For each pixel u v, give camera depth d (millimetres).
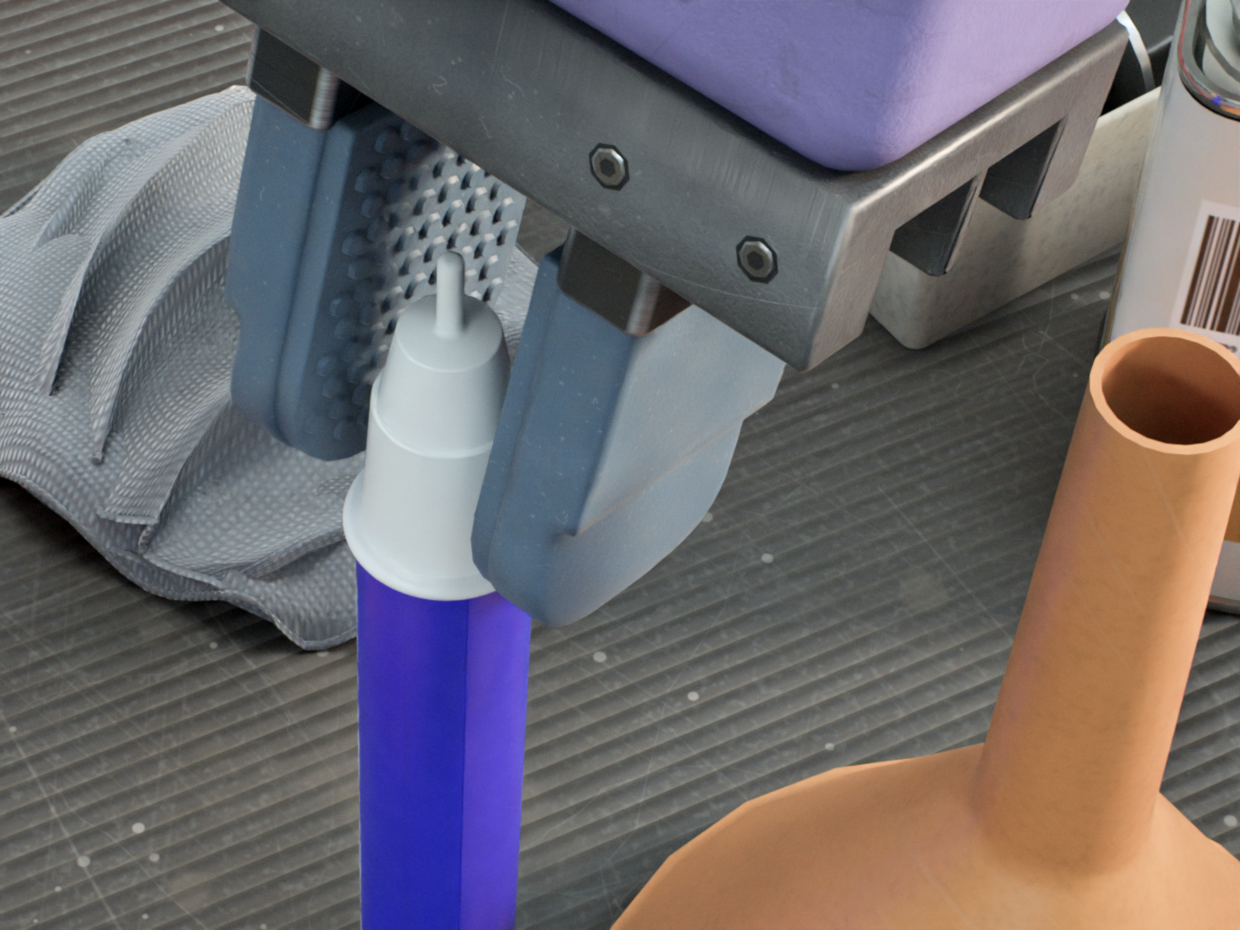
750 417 558
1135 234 494
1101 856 402
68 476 523
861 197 308
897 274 560
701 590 534
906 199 315
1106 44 340
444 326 364
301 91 350
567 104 321
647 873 500
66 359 533
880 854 424
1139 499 353
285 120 354
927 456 554
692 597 533
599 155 321
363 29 333
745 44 304
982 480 552
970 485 551
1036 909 406
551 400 348
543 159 326
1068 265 581
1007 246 563
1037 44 319
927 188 318
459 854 428
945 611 534
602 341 340
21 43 604
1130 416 368
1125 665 374
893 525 545
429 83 331
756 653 527
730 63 306
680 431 363
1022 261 570
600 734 515
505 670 402
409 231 372
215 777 506
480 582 384
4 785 503
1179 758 518
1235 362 356
